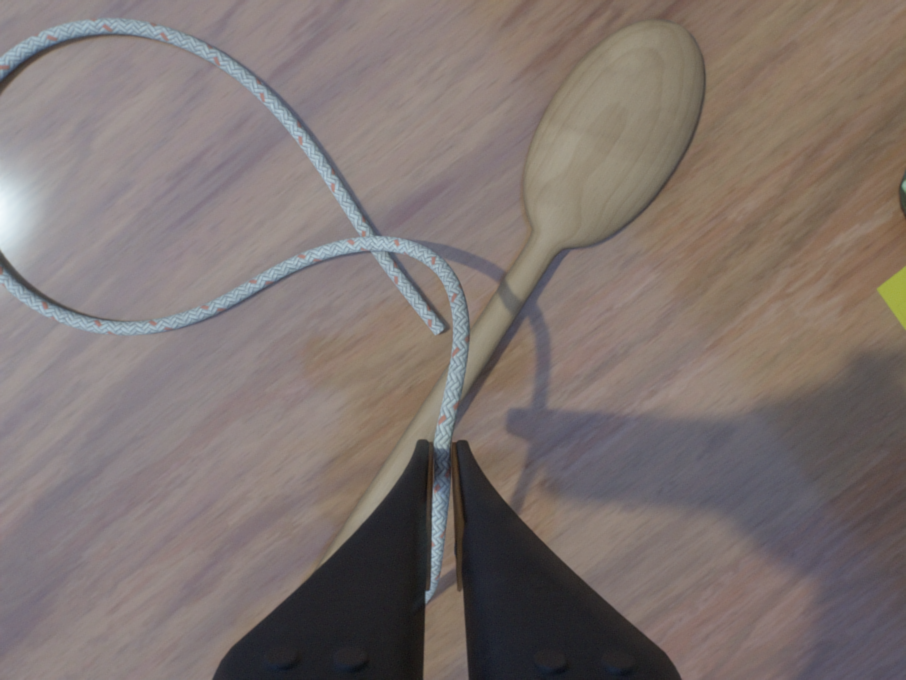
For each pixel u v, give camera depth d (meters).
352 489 0.274
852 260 0.273
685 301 0.272
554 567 0.129
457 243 0.266
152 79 0.256
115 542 0.273
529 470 0.277
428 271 0.267
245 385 0.269
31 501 0.270
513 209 0.266
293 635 0.104
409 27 0.258
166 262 0.263
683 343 0.274
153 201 0.260
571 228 0.255
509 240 0.267
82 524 0.272
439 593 0.280
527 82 0.262
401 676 0.098
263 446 0.271
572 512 0.279
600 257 0.269
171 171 0.260
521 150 0.264
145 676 0.279
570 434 0.276
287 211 0.263
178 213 0.261
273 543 0.275
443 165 0.263
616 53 0.255
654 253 0.270
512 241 0.267
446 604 0.281
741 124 0.266
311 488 0.274
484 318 0.260
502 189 0.265
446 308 0.269
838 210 0.271
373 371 0.270
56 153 0.257
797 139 0.268
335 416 0.271
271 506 0.274
